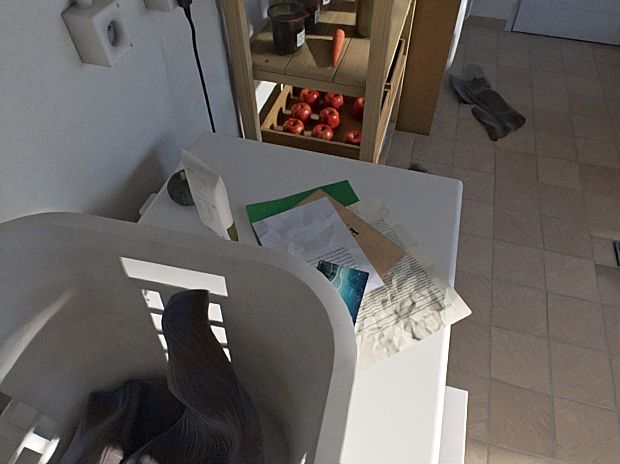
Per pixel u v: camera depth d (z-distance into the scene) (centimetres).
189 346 43.1
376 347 62.7
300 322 41.3
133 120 85.9
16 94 60.1
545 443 133.8
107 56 68.0
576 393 143.7
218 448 48.3
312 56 124.4
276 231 75.4
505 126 230.3
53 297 46.4
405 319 65.6
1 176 60.4
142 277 69.6
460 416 59.0
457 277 171.8
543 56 279.7
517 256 178.7
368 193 82.2
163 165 99.8
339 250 73.0
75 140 72.3
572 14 281.4
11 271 42.6
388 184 83.9
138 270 70.4
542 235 186.2
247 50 116.6
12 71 58.8
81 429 52.0
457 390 61.3
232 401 44.3
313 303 38.0
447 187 83.6
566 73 267.4
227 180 83.7
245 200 80.5
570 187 204.8
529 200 198.9
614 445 133.8
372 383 59.5
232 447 47.6
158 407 54.6
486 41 290.7
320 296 37.1
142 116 88.5
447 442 56.9
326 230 75.7
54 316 47.6
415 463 53.3
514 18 293.0
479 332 156.9
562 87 257.6
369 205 80.2
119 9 68.3
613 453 132.3
